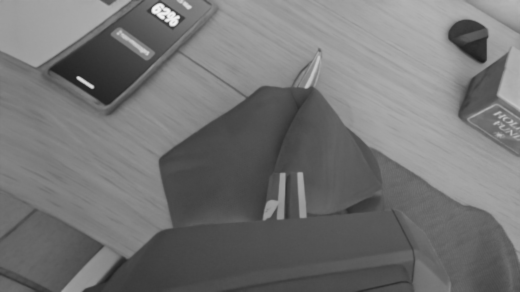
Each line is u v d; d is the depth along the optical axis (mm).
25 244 708
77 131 247
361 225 109
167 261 88
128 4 324
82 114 255
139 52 290
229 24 351
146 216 230
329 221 110
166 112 276
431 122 357
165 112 276
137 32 301
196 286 82
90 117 255
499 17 515
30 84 257
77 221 219
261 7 377
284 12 384
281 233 102
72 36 285
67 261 706
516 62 334
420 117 356
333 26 394
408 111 357
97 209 225
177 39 311
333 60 366
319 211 208
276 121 265
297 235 101
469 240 287
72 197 225
